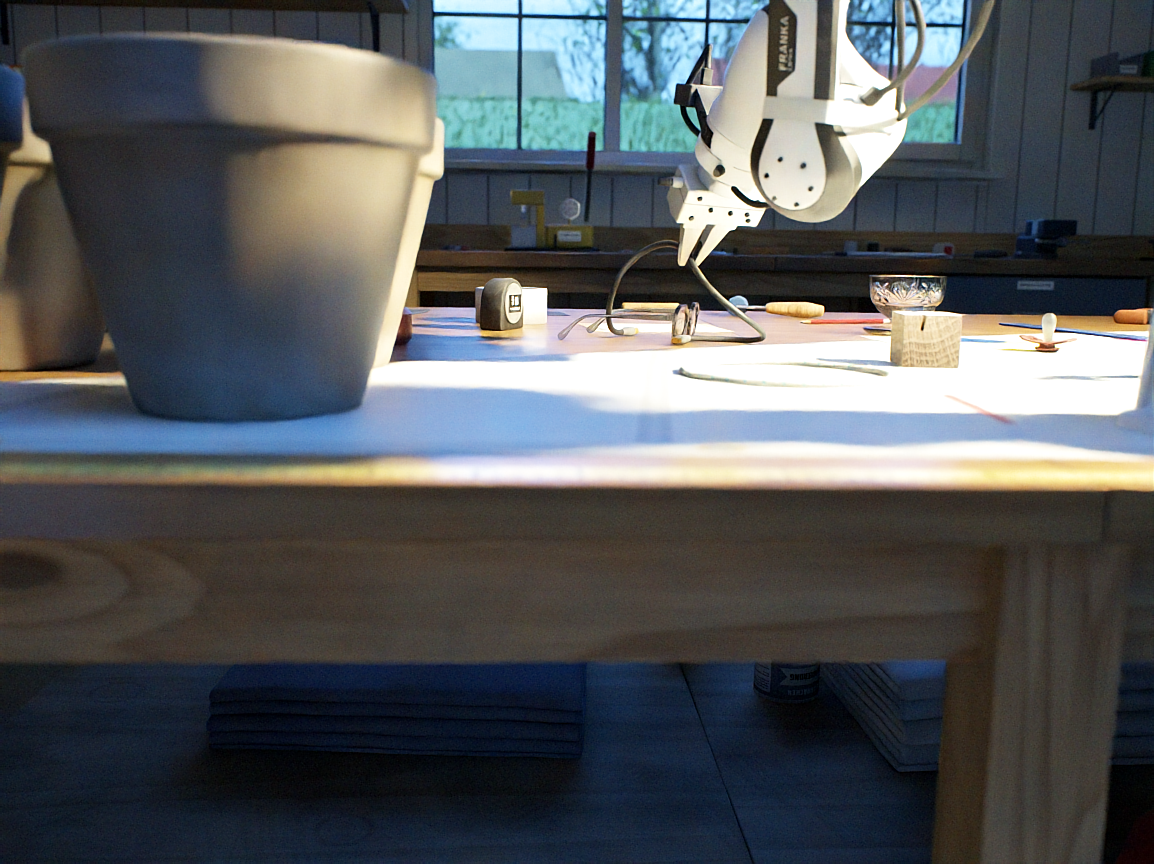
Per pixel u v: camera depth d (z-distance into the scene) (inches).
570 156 149.04
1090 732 23.58
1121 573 23.02
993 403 31.14
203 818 54.42
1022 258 129.81
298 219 24.19
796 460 22.18
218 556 22.95
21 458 21.14
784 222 149.96
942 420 27.76
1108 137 149.94
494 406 29.00
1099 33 147.62
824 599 23.67
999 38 147.16
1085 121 149.45
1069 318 76.01
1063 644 23.22
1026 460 22.57
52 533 19.54
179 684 70.93
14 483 19.37
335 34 143.54
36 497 19.42
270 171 23.50
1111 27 147.59
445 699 60.69
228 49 22.31
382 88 24.38
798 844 52.88
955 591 23.76
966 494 20.14
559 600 23.42
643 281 127.55
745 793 57.79
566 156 149.02
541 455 22.29
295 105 23.03
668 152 149.56
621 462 21.68
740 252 140.35
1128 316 70.32
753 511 20.02
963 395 32.82
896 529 20.19
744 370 38.86
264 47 22.50
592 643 23.61
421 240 147.46
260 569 23.03
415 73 25.38
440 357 41.98
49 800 55.93
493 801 56.54
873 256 131.63
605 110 149.01
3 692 87.09
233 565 23.00
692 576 23.46
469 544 23.13
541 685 62.33
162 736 63.40
